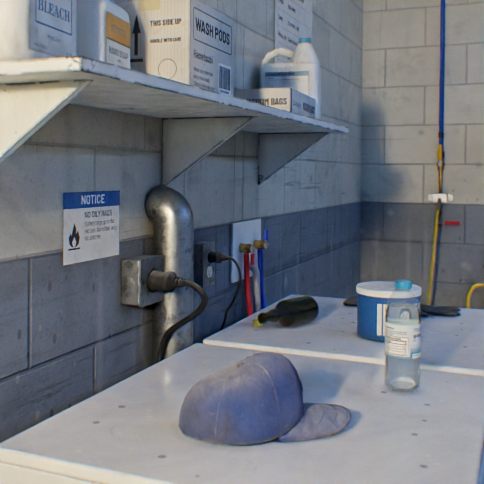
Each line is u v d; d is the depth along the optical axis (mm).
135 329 1580
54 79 981
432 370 1418
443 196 3516
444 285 3573
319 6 2939
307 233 2824
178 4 1375
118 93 1151
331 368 1427
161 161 1681
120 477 923
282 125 1897
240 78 2138
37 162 1254
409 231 3639
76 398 1374
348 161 3462
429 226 3599
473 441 1043
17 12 989
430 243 3598
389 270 3682
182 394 1253
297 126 1933
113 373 1497
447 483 900
